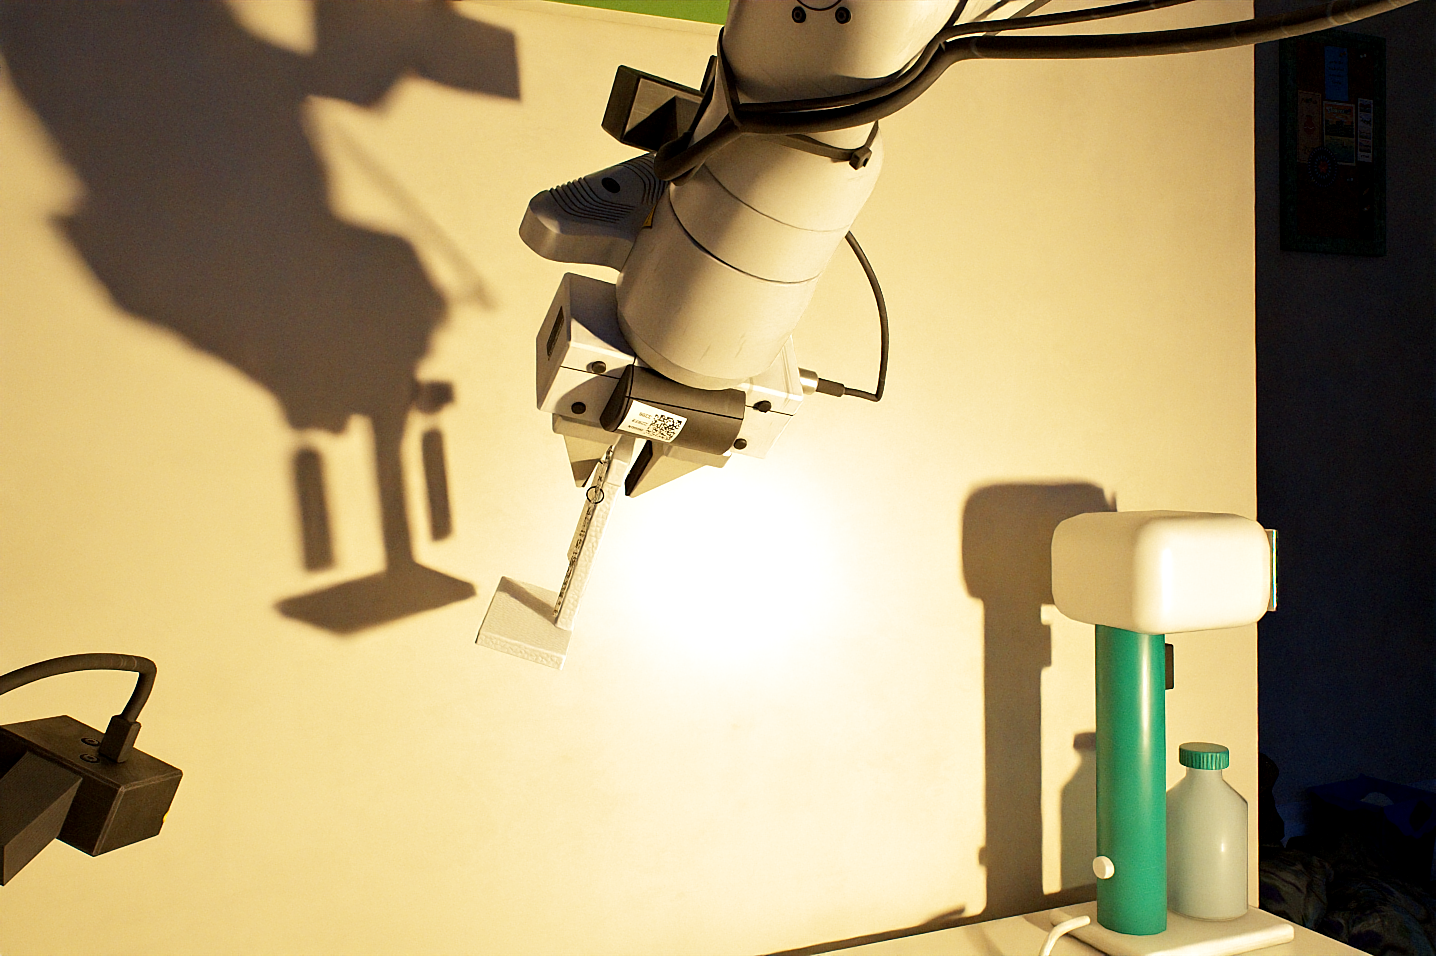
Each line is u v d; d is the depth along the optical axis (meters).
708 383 0.521
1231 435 0.943
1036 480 0.871
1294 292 3.008
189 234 0.654
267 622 0.671
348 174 0.685
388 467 0.695
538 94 0.727
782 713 0.794
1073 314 0.883
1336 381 3.066
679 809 0.767
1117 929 0.766
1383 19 3.119
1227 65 0.938
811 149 0.427
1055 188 0.875
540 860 0.732
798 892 0.800
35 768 0.528
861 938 0.819
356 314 0.688
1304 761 3.036
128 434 0.643
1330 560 3.064
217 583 0.661
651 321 0.500
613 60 0.745
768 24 0.408
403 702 0.700
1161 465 0.916
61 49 0.629
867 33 0.387
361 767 0.691
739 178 0.451
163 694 0.651
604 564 0.746
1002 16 0.431
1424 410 3.191
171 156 0.650
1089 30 0.886
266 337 0.669
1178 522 0.741
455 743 0.712
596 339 0.516
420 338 0.702
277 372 0.672
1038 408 0.871
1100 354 0.893
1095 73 0.888
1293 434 3.011
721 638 0.777
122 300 0.641
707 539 0.772
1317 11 0.353
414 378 0.700
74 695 0.634
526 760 0.728
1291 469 3.009
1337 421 3.069
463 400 0.712
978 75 0.849
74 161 0.632
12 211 0.621
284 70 0.672
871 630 0.820
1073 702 0.886
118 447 0.641
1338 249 3.032
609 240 0.513
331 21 0.681
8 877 0.510
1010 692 0.864
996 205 0.856
